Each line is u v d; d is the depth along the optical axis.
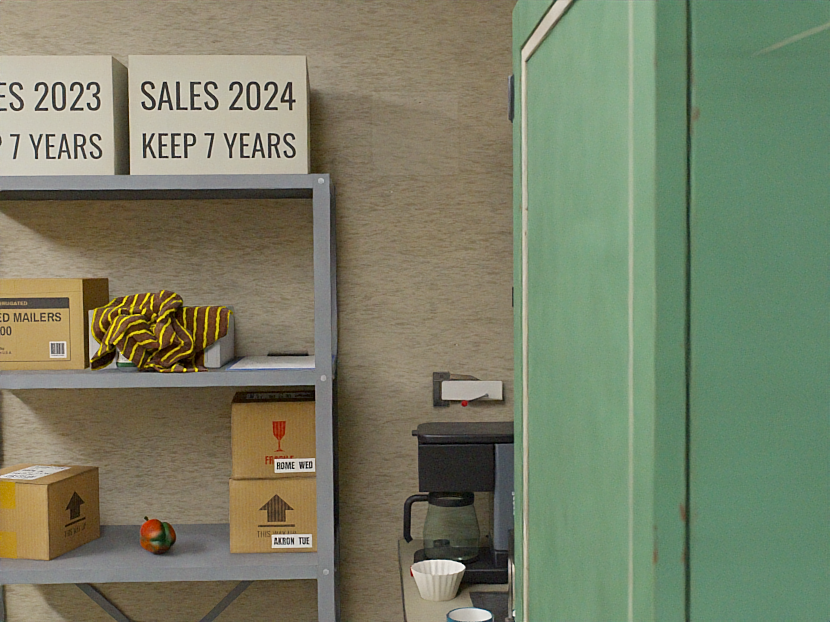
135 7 2.688
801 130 0.628
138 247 2.715
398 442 2.762
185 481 2.746
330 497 2.349
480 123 2.733
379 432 2.759
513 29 1.232
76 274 2.712
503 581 2.365
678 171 0.629
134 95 2.343
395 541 2.773
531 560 1.182
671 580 0.640
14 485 2.416
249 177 2.314
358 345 2.747
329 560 2.355
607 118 0.781
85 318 2.429
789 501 0.638
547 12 1.014
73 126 2.347
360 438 2.758
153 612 2.758
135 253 2.715
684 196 0.630
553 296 1.021
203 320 2.417
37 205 2.701
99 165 2.352
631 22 0.689
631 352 0.686
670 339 0.633
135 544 2.541
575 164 0.905
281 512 2.451
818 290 0.633
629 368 0.722
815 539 0.640
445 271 2.747
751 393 0.634
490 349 2.760
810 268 0.632
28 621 2.747
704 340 0.632
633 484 0.684
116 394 2.730
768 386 0.635
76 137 2.348
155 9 2.690
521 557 1.216
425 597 2.265
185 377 2.328
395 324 2.748
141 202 2.710
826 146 0.629
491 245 2.748
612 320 0.771
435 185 2.736
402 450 2.763
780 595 0.641
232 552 2.454
